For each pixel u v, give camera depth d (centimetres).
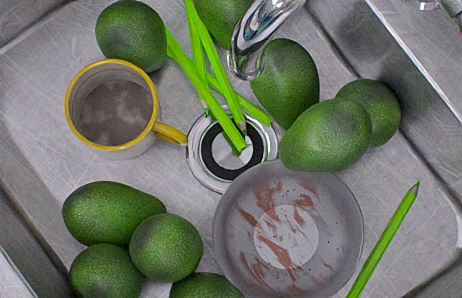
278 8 73.0
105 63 114.7
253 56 78.2
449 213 121.2
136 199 116.7
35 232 120.9
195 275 114.5
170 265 111.5
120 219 115.1
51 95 122.9
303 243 120.2
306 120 109.8
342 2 112.5
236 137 117.9
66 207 115.7
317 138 108.6
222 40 120.5
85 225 114.6
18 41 123.6
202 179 121.6
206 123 122.3
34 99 122.9
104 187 116.0
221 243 116.6
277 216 120.5
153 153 122.1
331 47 123.4
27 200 121.5
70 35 123.7
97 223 114.5
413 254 120.7
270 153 121.9
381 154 122.0
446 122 108.6
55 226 121.2
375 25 108.6
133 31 114.1
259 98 118.2
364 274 119.5
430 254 120.7
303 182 119.4
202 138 122.3
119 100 122.3
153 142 121.1
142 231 112.3
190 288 112.8
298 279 118.9
